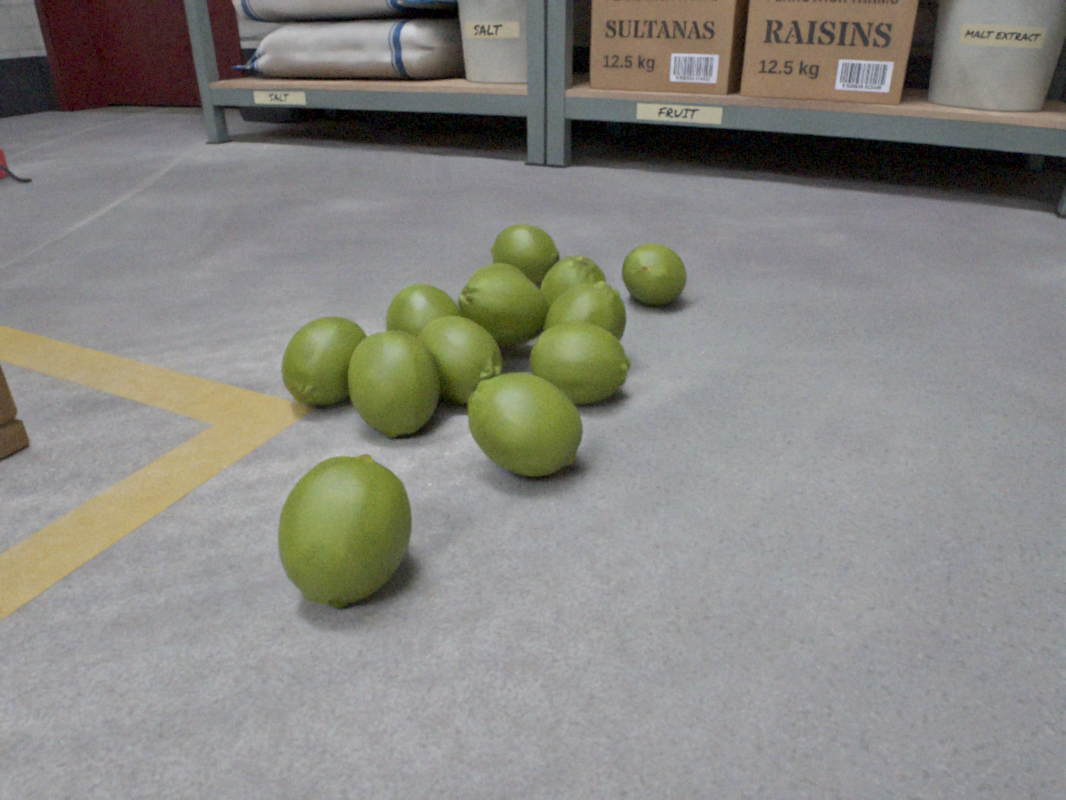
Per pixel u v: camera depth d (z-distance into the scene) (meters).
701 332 0.645
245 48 2.118
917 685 0.300
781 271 0.801
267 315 0.687
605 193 1.158
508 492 0.429
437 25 1.489
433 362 0.479
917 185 1.242
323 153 1.539
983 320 0.673
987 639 0.322
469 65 1.455
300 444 0.478
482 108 1.377
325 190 1.195
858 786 0.260
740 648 0.321
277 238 0.932
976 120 1.044
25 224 1.032
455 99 1.392
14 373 0.577
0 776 0.260
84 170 1.428
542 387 0.422
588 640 0.326
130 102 2.623
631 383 0.555
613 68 1.274
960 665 0.309
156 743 0.276
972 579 0.358
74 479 0.440
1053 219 1.039
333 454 0.467
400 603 0.347
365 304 0.711
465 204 1.092
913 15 1.049
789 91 1.167
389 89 1.443
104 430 0.494
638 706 0.294
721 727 0.284
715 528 0.398
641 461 0.458
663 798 0.257
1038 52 1.034
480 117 1.898
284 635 0.328
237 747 0.275
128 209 1.100
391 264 0.826
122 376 0.569
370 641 0.325
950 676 0.304
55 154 1.639
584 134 1.763
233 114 2.282
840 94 1.138
